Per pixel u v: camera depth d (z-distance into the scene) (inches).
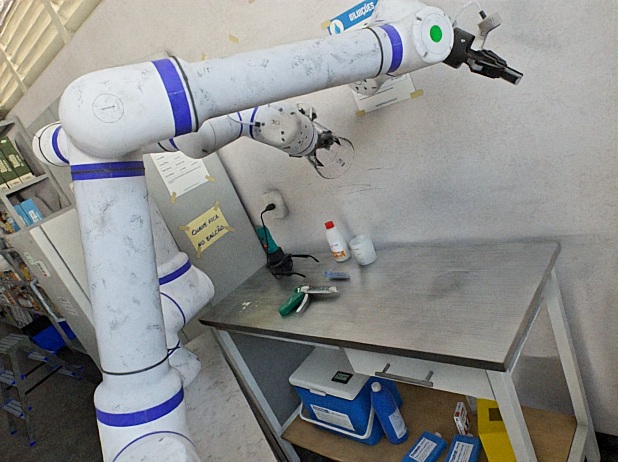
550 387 60.49
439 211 56.94
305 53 28.01
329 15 52.27
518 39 41.73
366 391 65.06
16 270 163.34
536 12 39.77
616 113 39.98
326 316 53.60
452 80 47.45
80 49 89.08
